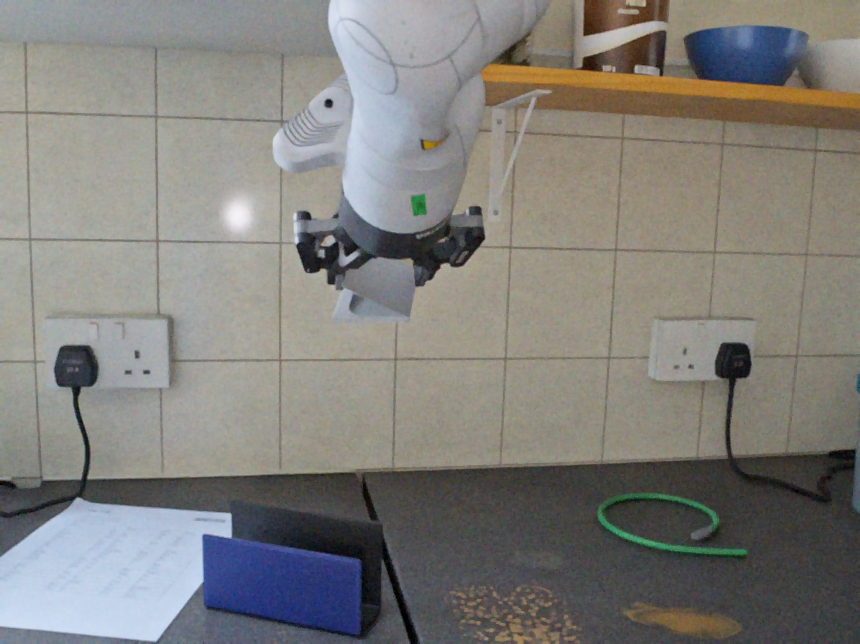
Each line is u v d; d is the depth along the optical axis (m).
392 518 0.942
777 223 1.165
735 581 0.801
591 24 0.915
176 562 0.806
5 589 0.733
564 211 1.101
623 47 0.903
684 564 0.839
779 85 0.965
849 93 0.921
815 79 1.011
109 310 1.008
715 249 1.152
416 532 0.904
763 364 1.196
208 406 1.050
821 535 0.920
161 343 0.993
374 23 0.322
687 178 1.127
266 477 1.065
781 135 1.145
